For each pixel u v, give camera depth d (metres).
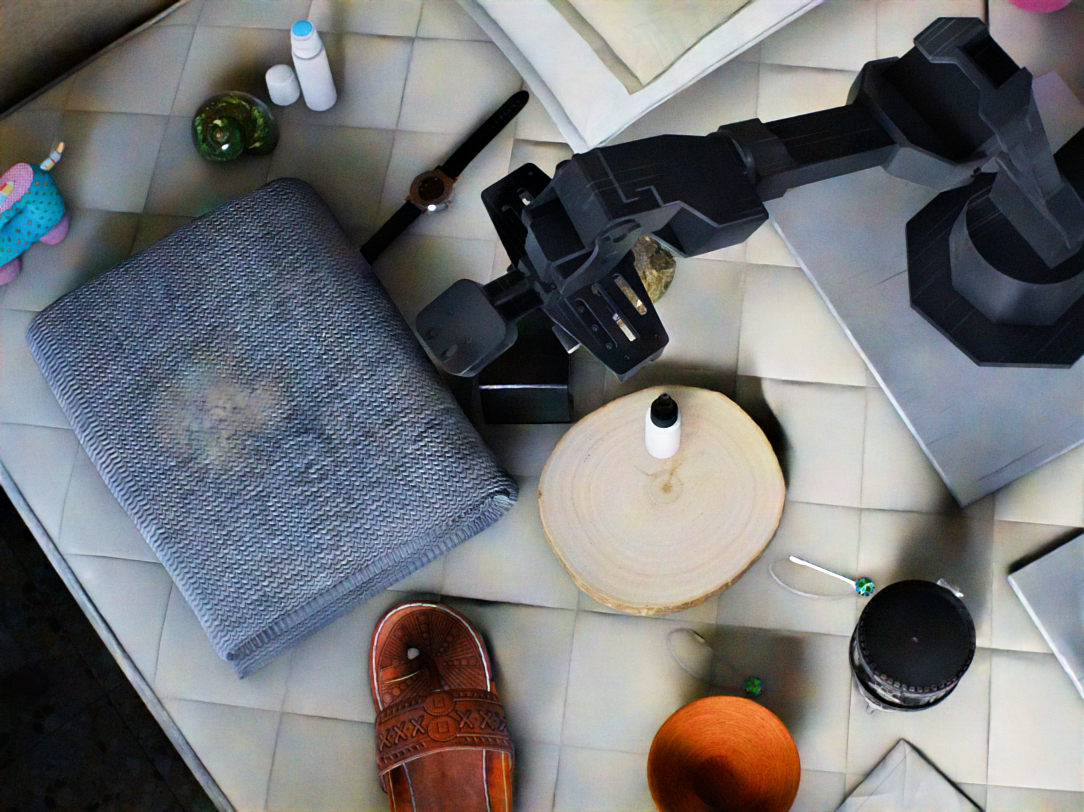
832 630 1.328
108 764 1.874
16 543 2.004
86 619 1.957
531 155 1.546
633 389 1.432
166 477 1.316
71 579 1.381
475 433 1.353
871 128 1.038
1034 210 1.343
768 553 1.360
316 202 1.453
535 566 1.362
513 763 1.252
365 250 1.500
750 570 1.354
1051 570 1.333
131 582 1.367
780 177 0.974
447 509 1.302
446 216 1.519
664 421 1.315
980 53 1.082
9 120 1.598
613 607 1.340
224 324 1.376
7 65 1.610
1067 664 1.296
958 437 1.390
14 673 1.821
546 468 1.380
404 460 1.314
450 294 0.965
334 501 1.300
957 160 1.044
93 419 1.343
